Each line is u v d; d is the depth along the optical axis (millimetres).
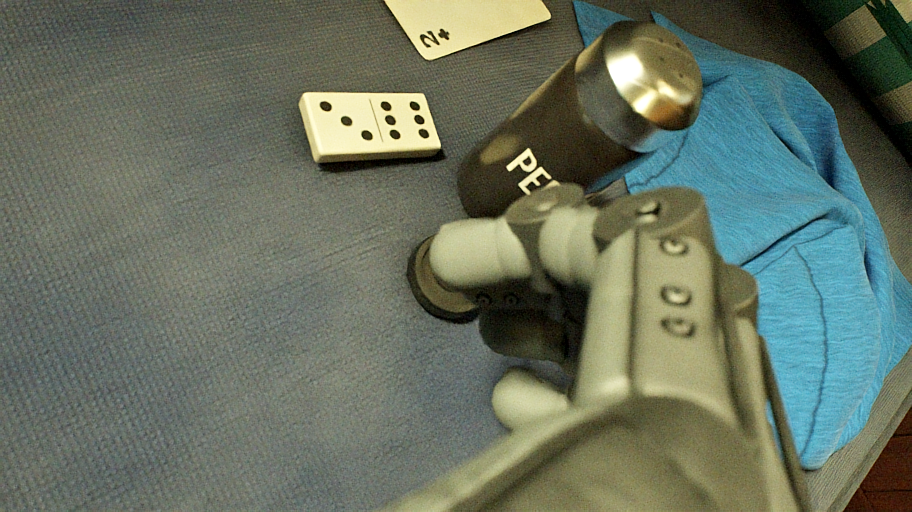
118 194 178
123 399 161
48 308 161
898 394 351
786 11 473
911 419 859
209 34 210
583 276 95
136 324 169
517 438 51
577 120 174
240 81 208
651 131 167
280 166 203
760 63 348
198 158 192
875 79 424
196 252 182
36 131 174
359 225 207
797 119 357
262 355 180
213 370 173
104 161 179
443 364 205
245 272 186
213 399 171
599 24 322
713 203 297
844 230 287
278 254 192
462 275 114
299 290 192
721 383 60
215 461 166
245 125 203
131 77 192
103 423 158
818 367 273
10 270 160
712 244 85
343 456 181
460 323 213
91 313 165
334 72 225
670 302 70
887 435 340
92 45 190
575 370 150
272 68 215
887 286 295
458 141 239
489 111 254
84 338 162
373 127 212
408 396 196
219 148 196
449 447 197
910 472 883
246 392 175
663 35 168
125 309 169
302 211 201
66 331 161
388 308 202
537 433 50
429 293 202
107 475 155
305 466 175
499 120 255
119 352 165
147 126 189
